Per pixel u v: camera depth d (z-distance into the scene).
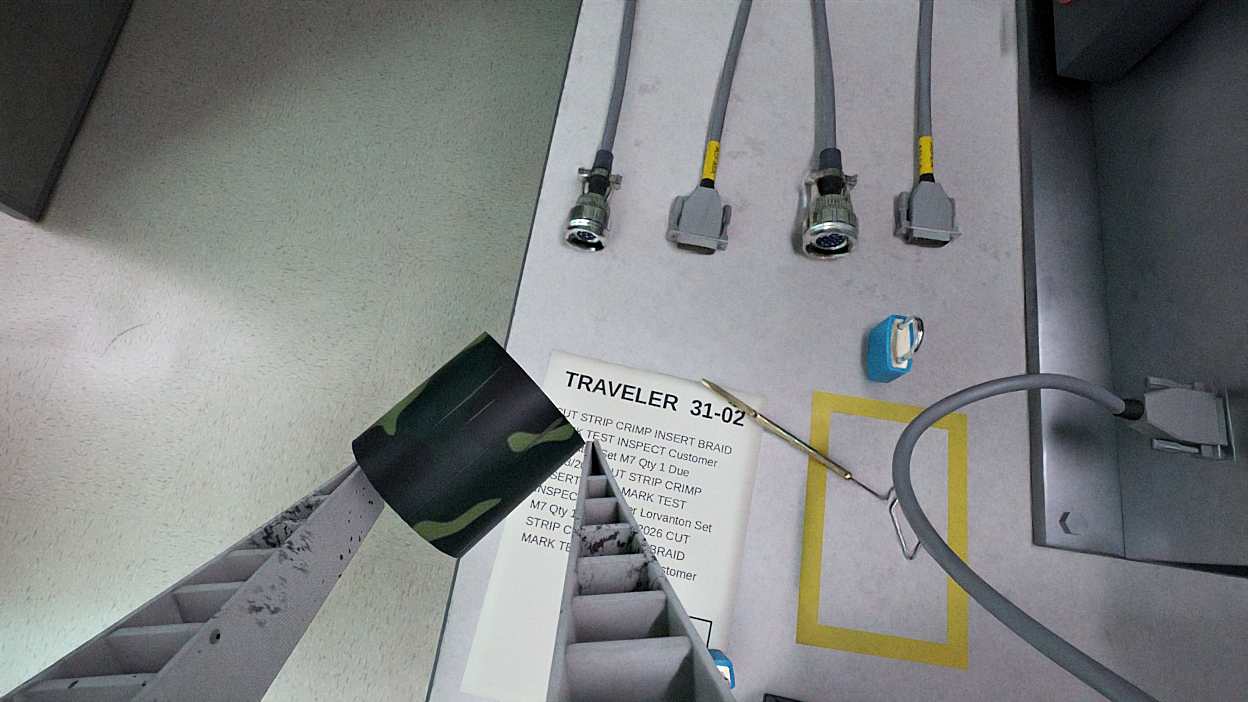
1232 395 0.301
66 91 1.300
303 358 1.235
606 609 0.112
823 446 0.368
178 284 1.264
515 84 1.442
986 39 0.460
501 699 0.320
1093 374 0.377
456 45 1.463
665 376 0.374
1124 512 0.352
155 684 0.099
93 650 0.110
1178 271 0.342
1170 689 0.340
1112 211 0.398
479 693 0.321
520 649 0.327
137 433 1.178
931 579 0.350
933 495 0.363
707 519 0.352
